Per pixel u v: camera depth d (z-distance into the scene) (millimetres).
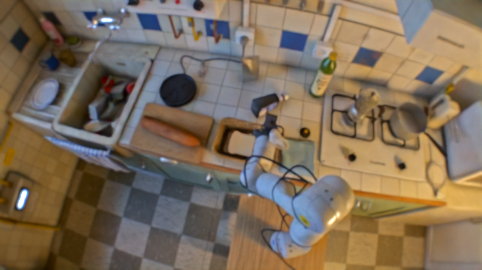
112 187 1787
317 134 1078
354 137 1041
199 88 1160
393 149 1048
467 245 1214
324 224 409
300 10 907
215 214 1745
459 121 1006
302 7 846
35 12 1097
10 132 1130
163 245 1629
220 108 1118
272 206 1124
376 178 998
